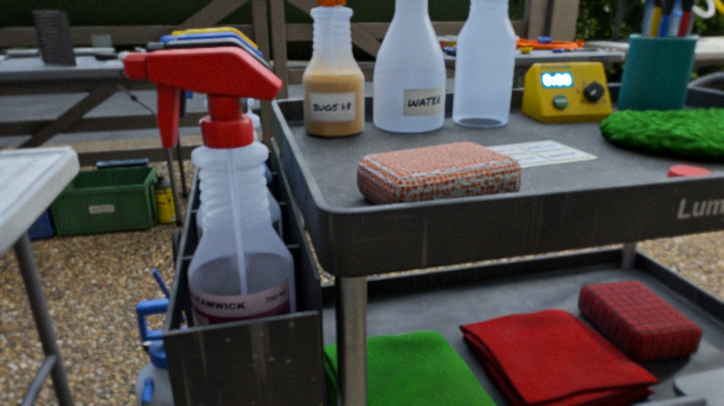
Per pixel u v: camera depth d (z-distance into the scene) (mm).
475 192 421
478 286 929
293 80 2912
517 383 654
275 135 700
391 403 624
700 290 850
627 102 796
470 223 365
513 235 377
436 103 688
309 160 576
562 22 3135
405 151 459
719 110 677
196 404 364
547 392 638
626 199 391
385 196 407
